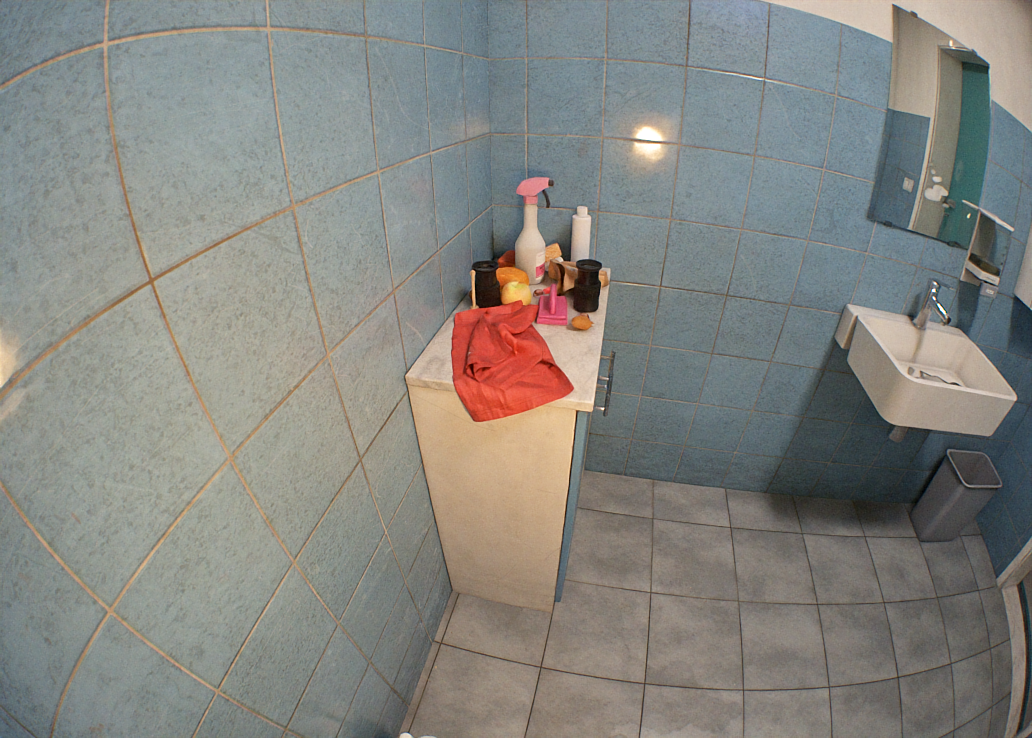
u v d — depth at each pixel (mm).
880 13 614
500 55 956
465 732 909
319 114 444
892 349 1019
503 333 835
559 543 979
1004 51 412
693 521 1465
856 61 721
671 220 1097
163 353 302
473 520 1005
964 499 1052
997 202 726
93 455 236
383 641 793
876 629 999
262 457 442
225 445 385
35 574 163
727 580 1255
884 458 1318
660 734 880
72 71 148
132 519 271
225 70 296
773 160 935
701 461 1532
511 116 1042
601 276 1051
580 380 773
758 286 1130
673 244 1132
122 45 183
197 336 338
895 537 1279
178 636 307
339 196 520
